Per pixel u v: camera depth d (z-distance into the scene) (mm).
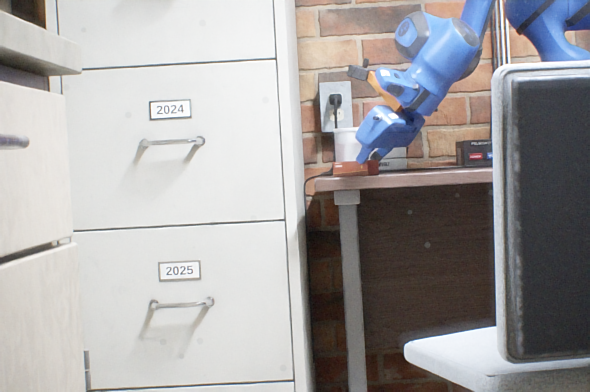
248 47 2767
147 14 2771
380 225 3228
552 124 1960
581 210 1982
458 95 3381
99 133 2779
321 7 3386
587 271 1993
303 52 3389
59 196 1276
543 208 1969
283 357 2779
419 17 2679
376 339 3234
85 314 2788
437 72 2618
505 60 3376
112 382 2790
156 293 2783
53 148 1261
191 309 2782
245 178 2773
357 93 3388
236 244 2777
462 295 3226
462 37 2601
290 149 2769
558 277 1984
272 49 2766
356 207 3091
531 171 1960
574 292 1992
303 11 3387
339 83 3341
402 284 3229
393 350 3400
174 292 2782
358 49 3386
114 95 2777
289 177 2771
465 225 3222
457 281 3226
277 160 2771
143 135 2777
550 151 1963
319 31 3387
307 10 3387
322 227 3398
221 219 2776
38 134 1203
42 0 3404
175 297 2782
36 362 1148
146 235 2781
